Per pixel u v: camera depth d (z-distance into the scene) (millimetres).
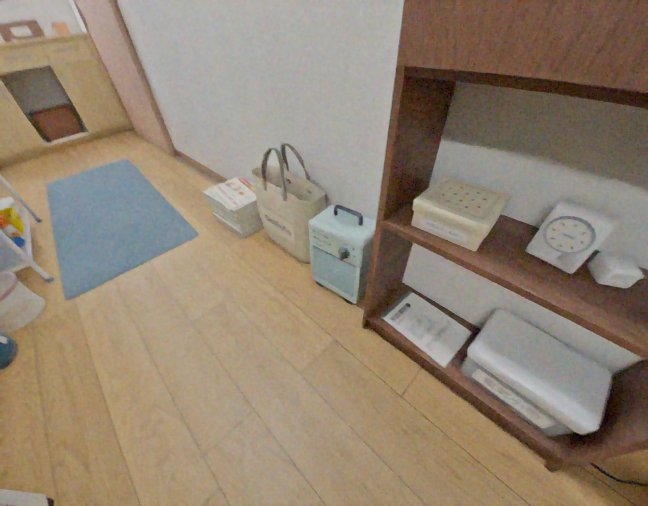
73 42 2040
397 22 491
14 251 979
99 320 895
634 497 488
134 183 1687
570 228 367
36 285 1038
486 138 477
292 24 663
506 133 450
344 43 591
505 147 462
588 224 349
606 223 336
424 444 592
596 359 528
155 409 674
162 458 593
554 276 399
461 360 659
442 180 521
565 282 389
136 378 738
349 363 745
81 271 1082
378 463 571
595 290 374
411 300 801
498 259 432
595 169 387
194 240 1205
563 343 545
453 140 522
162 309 919
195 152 1701
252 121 1033
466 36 265
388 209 518
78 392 712
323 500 528
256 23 748
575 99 364
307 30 641
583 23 203
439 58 294
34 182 1832
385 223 524
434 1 268
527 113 414
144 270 1073
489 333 573
